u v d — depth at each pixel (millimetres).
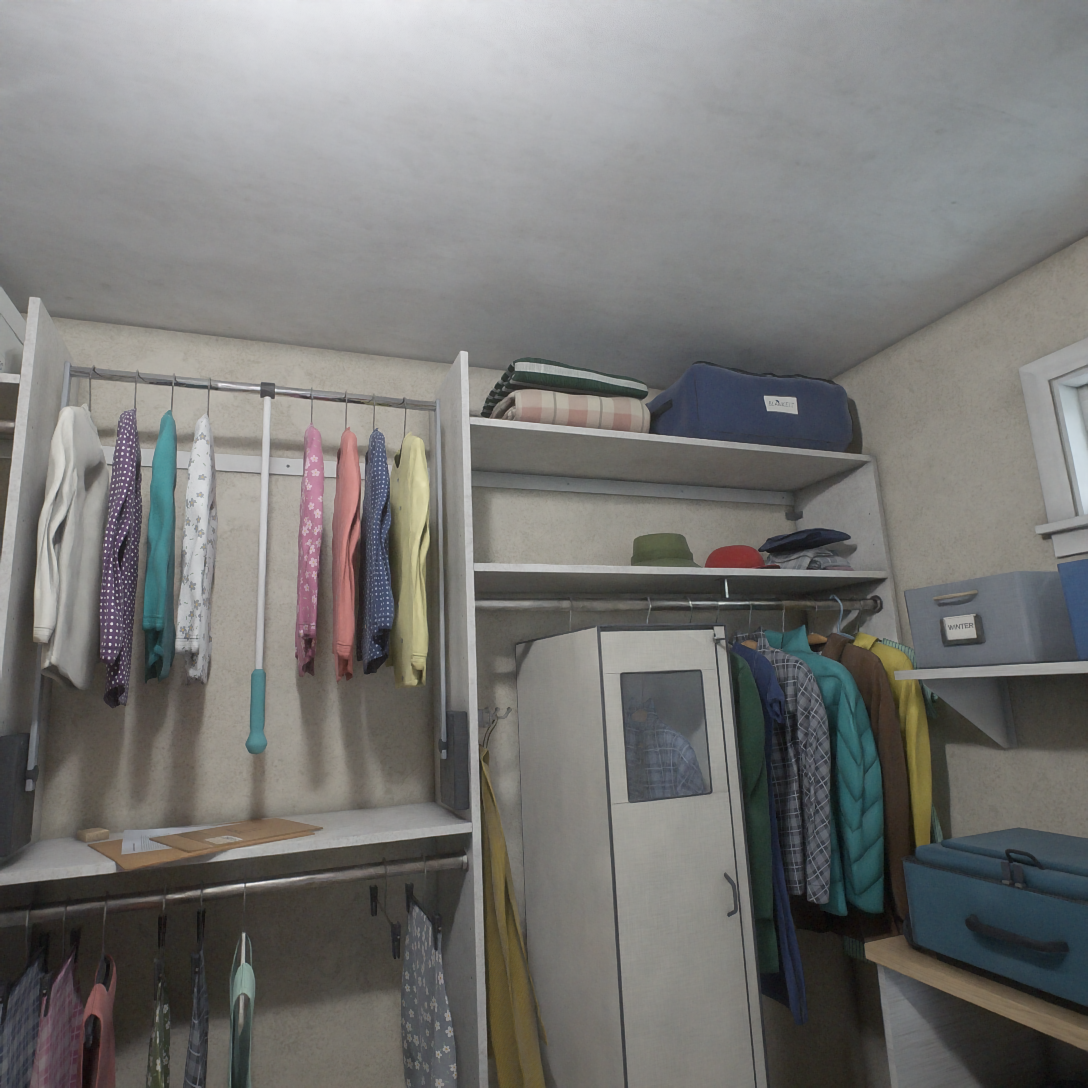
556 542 2152
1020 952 1266
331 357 2020
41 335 1468
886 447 2162
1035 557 1732
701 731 1704
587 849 1520
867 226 1573
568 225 1526
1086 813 1605
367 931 1756
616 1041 1376
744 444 2022
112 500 1306
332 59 1100
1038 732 1712
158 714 1691
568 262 1659
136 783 1647
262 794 1735
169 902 1359
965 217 1556
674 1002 1410
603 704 1485
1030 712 1731
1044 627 1472
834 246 1642
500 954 1573
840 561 2134
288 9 1016
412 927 1598
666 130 1274
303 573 1402
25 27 1021
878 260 1706
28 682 1457
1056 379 1697
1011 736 1771
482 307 1837
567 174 1373
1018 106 1251
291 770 1769
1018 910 1272
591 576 1828
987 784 1828
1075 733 1633
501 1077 1521
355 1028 1704
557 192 1422
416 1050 1560
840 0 1040
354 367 2038
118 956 1569
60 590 1295
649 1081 1361
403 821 1598
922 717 1817
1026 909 1259
